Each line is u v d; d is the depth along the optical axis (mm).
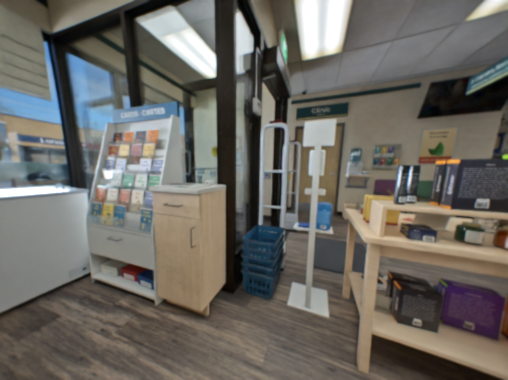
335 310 1381
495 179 714
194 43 2579
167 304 1419
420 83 3453
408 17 2156
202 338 1143
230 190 1421
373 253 887
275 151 2941
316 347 1098
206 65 3105
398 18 2170
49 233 1500
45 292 1571
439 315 942
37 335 1188
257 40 1777
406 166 821
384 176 3834
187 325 1234
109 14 1645
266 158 3626
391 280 1074
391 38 2475
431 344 896
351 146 3986
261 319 1286
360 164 3796
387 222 1055
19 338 1175
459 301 975
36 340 1156
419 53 2798
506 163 700
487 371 812
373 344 1130
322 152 1240
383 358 1053
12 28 1717
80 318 1301
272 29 2103
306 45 2581
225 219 1457
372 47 2640
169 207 1214
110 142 1701
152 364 1000
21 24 1760
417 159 3596
